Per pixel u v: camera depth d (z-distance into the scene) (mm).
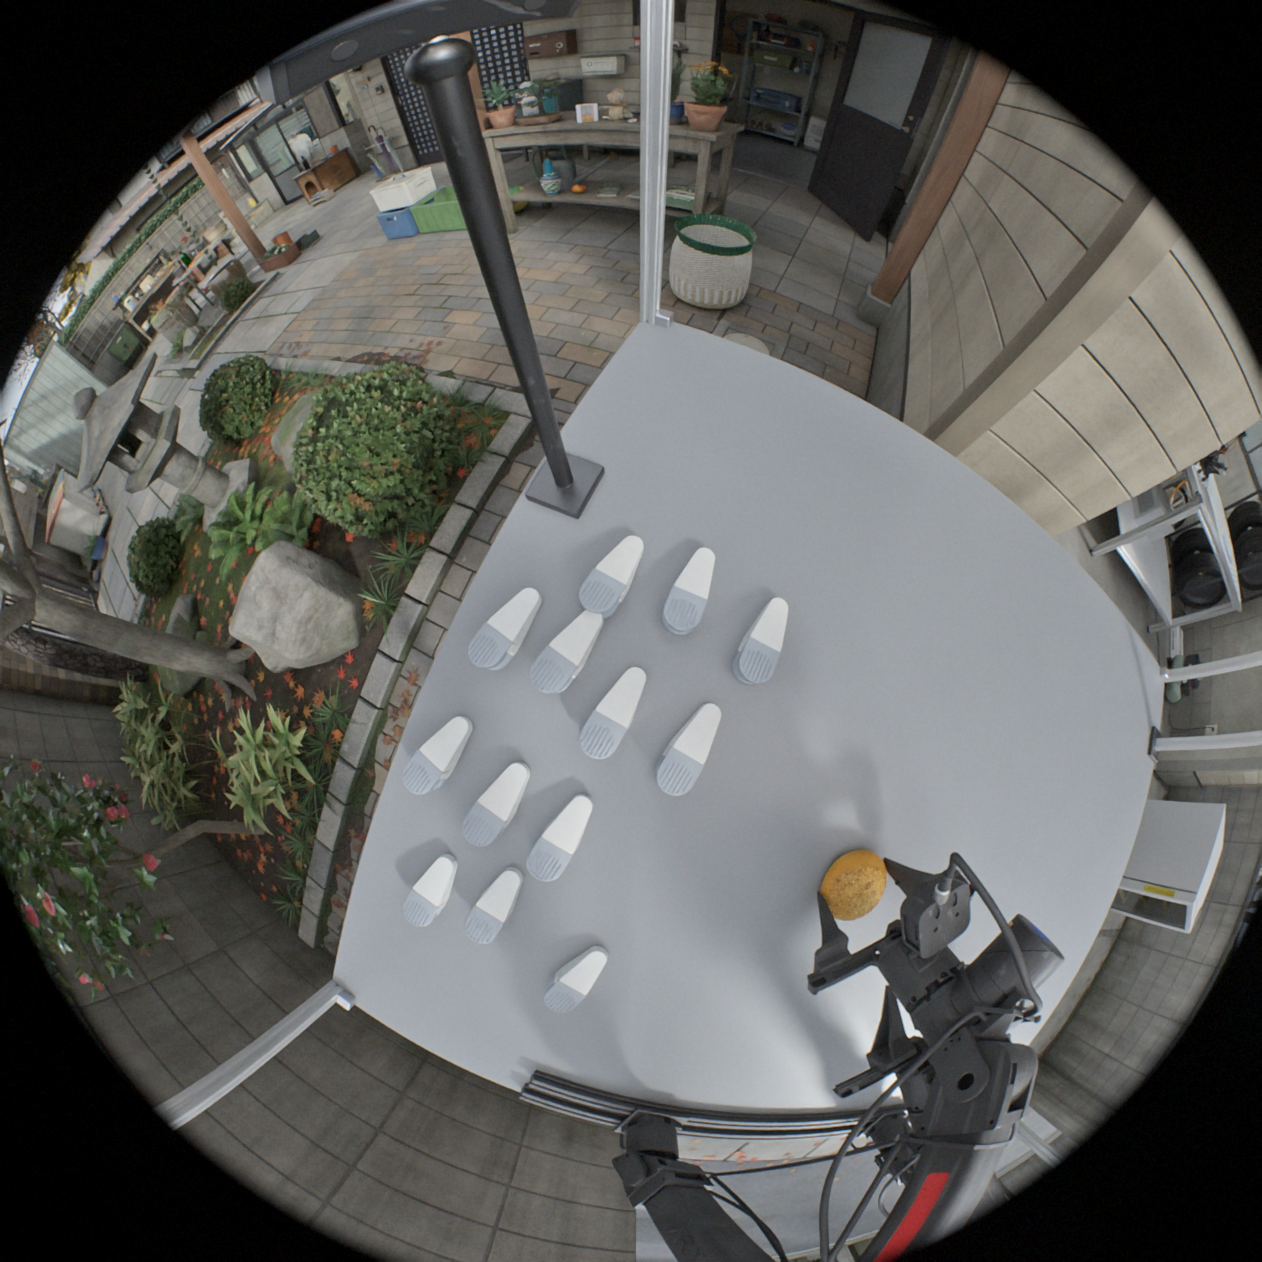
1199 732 769
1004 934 125
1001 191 287
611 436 409
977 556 389
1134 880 589
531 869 315
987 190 349
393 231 1578
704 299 1348
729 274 1211
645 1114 256
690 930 329
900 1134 74
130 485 653
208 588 1214
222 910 776
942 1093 85
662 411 414
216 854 996
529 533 391
